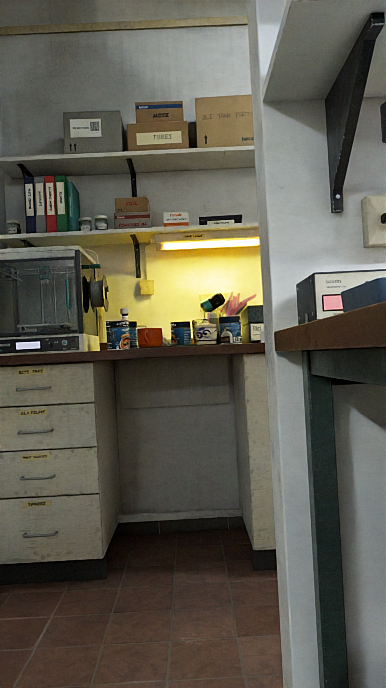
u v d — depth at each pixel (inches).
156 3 108.62
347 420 37.84
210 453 107.19
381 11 28.33
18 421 83.44
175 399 106.13
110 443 96.90
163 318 107.56
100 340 107.07
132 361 106.17
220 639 66.08
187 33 108.57
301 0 27.15
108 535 89.67
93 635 68.54
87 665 61.83
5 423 83.41
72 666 61.77
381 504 37.76
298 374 37.86
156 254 107.76
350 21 29.06
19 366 83.59
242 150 98.67
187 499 106.99
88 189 107.85
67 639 67.87
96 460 83.45
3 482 83.26
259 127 39.54
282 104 38.17
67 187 99.73
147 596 78.85
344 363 27.25
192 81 108.42
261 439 83.75
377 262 38.05
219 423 107.31
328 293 32.09
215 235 100.03
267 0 38.29
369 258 38.05
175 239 99.95
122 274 107.63
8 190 107.69
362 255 38.05
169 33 108.54
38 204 98.34
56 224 98.35
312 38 30.47
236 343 85.39
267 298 39.92
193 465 107.12
